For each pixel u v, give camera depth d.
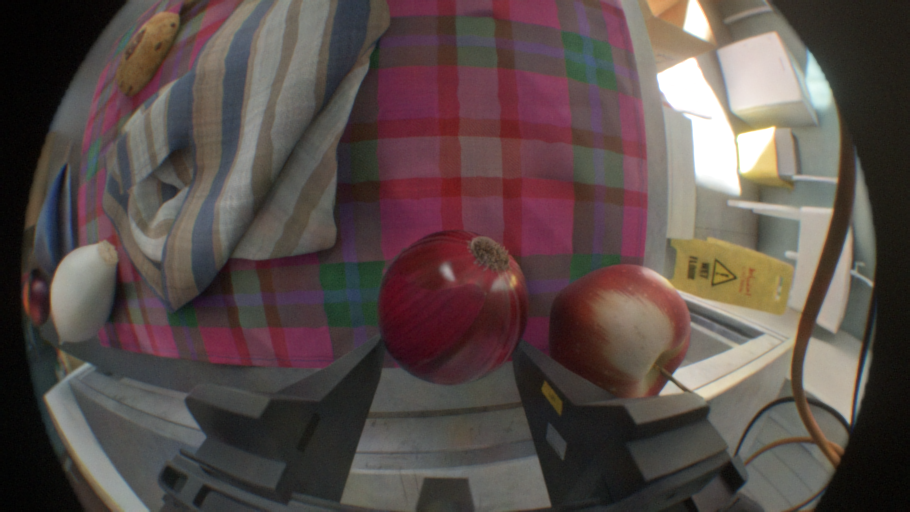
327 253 0.135
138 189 0.093
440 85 0.118
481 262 0.087
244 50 0.082
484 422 0.179
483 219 0.138
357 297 0.142
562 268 0.148
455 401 0.165
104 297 0.098
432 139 0.125
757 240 1.129
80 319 0.073
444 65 0.115
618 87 0.122
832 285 0.365
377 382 0.111
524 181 0.134
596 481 0.052
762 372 0.164
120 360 0.137
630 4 0.104
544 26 0.110
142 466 0.133
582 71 0.119
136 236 0.096
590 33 0.112
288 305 0.139
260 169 0.091
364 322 0.146
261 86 0.088
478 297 0.081
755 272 0.659
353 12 0.071
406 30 0.107
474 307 0.081
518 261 0.145
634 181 0.138
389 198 0.131
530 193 0.136
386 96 0.117
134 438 0.122
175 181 0.104
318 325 0.144
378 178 0.128
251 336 0.142
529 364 0.099
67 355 0.463
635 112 0.127
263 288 0.136
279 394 0.065
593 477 0.053
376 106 0.118
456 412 1.179
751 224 1.094
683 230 0.566
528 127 0.127
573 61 0.117
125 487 0.298
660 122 0.130
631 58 0.116
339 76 0.085
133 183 0.089
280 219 0.112
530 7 0.106
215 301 0.134
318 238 0.118
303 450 0.057
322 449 0.067
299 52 0.080
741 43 0.513
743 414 0.178
